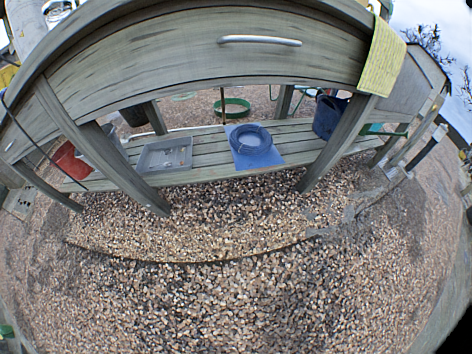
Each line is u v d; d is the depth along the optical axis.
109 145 0.323
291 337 0.183
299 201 0.666
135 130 1.453
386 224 0.374
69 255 0.454
